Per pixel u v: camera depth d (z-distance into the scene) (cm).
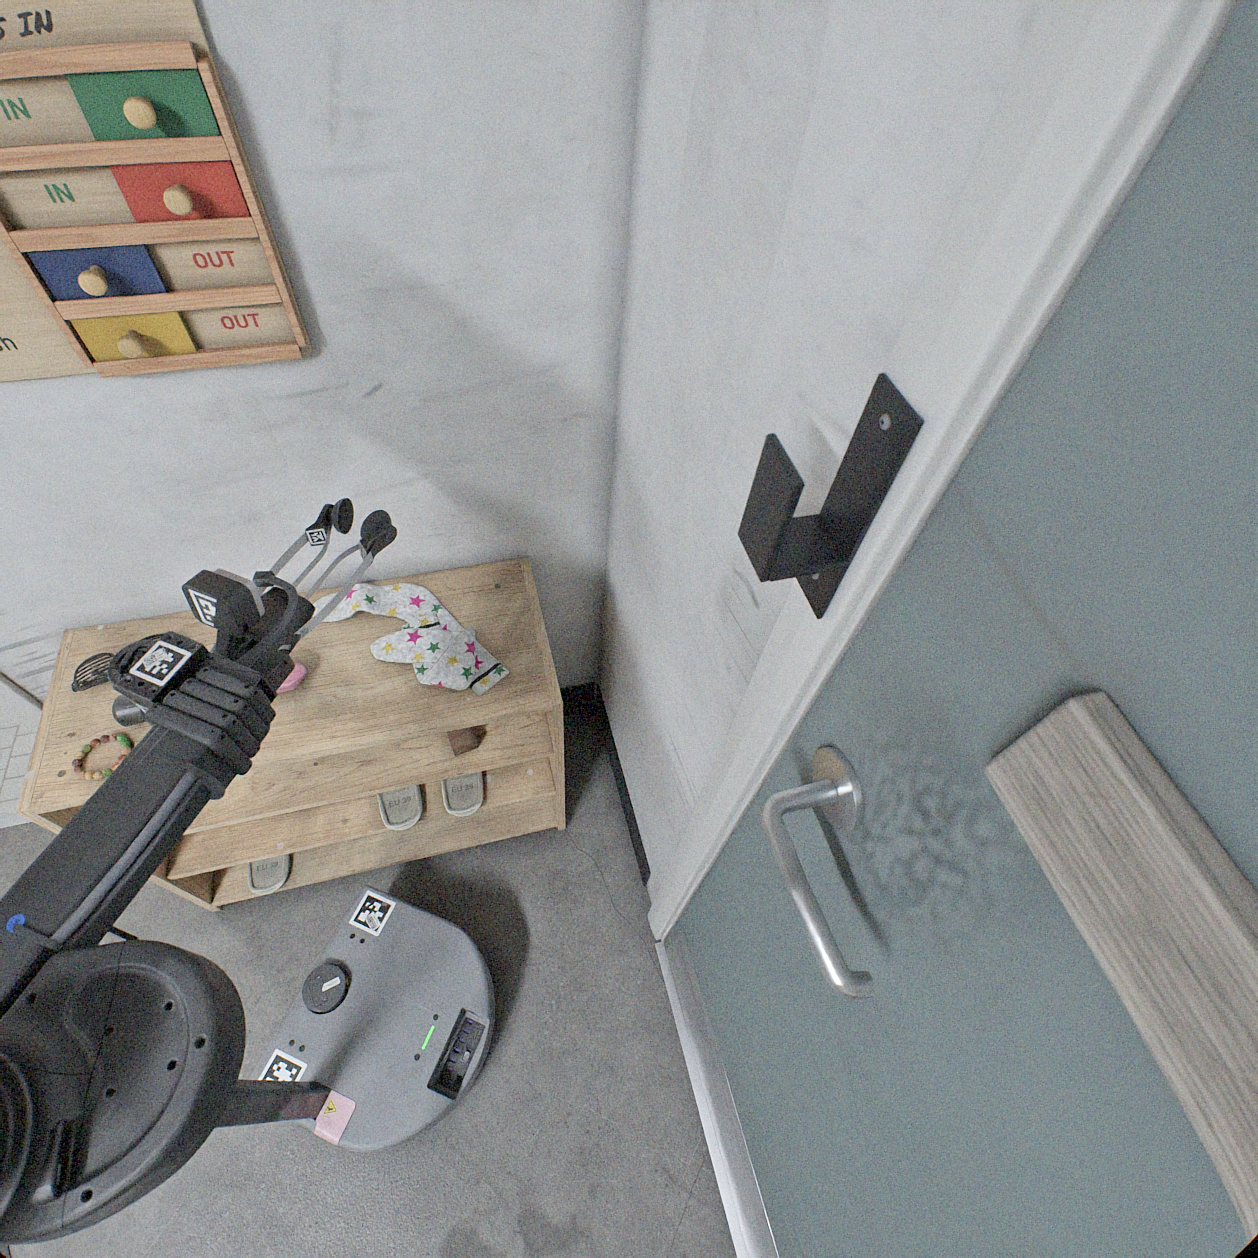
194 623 102.4
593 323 82.6
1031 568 28.3
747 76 43.5
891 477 33.6
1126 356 22.8
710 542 66.1
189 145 56.6
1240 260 19.0
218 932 129.0
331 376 79.2
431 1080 106.2
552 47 59.5
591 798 149.6
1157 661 23.6
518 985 127.0
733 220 49.0
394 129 61.4
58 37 50.1
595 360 87.0
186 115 55.3
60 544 88.1
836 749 48.0
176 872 114.1
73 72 50.9
